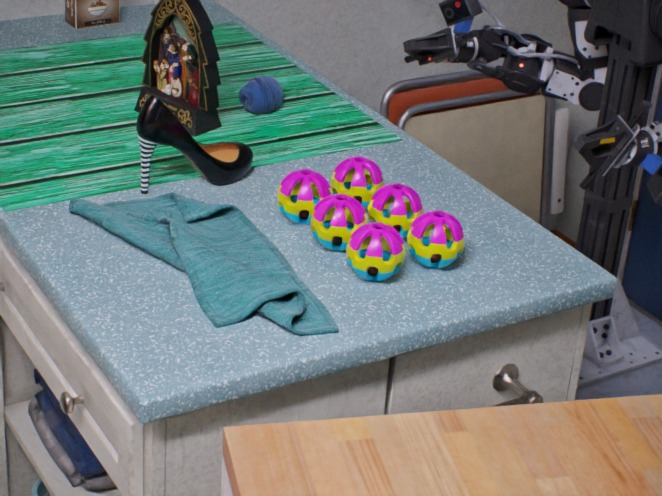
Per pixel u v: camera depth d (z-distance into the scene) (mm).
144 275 1885
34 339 1997
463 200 2171
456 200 2170
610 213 2453
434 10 3357
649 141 2078
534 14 3534
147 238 1936
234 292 1820
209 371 1686
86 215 2004
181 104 2327
